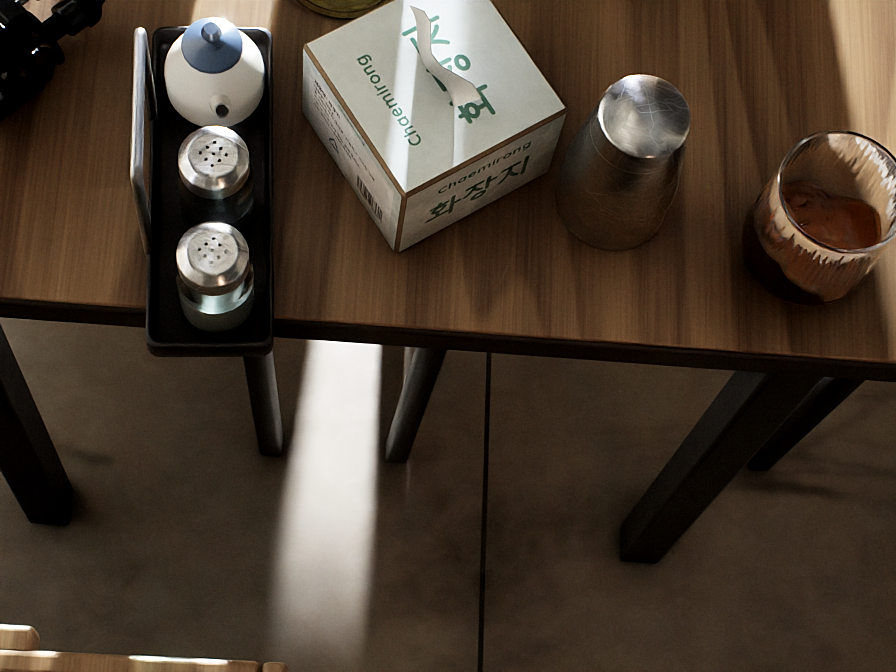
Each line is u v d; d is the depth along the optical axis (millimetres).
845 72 1164
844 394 1587
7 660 956
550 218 1108
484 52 1046
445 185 1031
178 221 1080
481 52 1046
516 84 1041
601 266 1100
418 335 1080
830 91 1158
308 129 1114
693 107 1144
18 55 1055
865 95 1159
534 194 1113
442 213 1071
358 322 1073
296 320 1072
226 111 1039
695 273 1105
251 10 1139
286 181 1100
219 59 1040
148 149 1099
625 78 1015
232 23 1134
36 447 1506
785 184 1103
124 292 1066
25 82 1081
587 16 1160
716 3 1172
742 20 1170
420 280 1086
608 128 1002
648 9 1166
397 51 1041
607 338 1084
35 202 1080
